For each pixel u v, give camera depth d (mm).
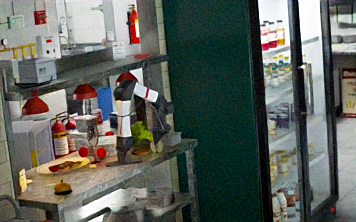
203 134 4628
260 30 4328
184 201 4463
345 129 8435
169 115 4709
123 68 4132
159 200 4368
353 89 8923
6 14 7572
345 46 8795
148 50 4617
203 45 4499
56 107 8270
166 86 4672
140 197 4390
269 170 4474
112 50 4500
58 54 8277
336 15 9209
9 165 3523
